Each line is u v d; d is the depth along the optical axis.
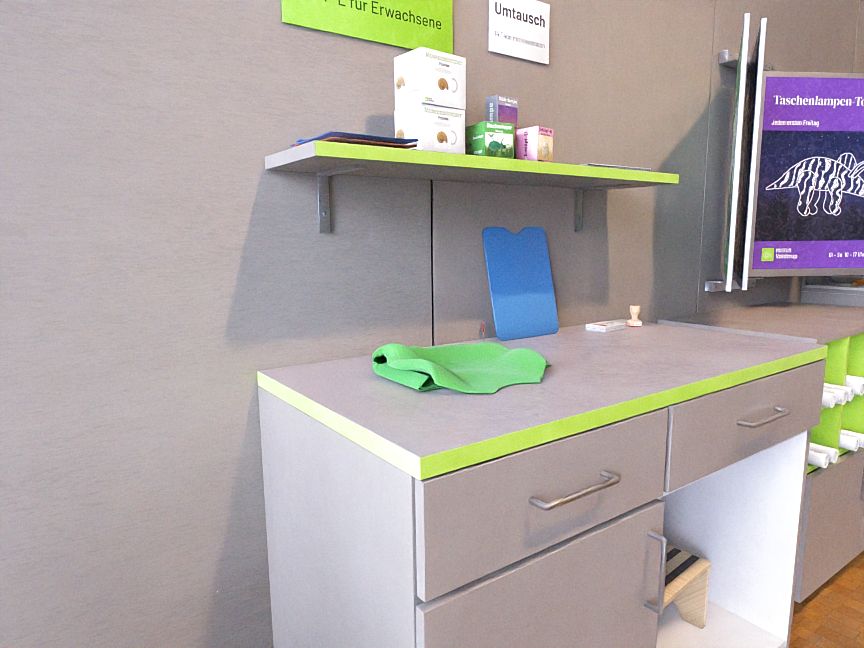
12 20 0.905
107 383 1.045
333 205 1.258
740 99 1.588
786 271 2.238
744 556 1.614
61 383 1.003
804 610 1.820
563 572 0.914
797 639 1.690
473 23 1.413
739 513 1.613
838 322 1.901
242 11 1.101
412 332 1.419
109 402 1.050
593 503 0.938
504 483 0.812
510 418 0.871
